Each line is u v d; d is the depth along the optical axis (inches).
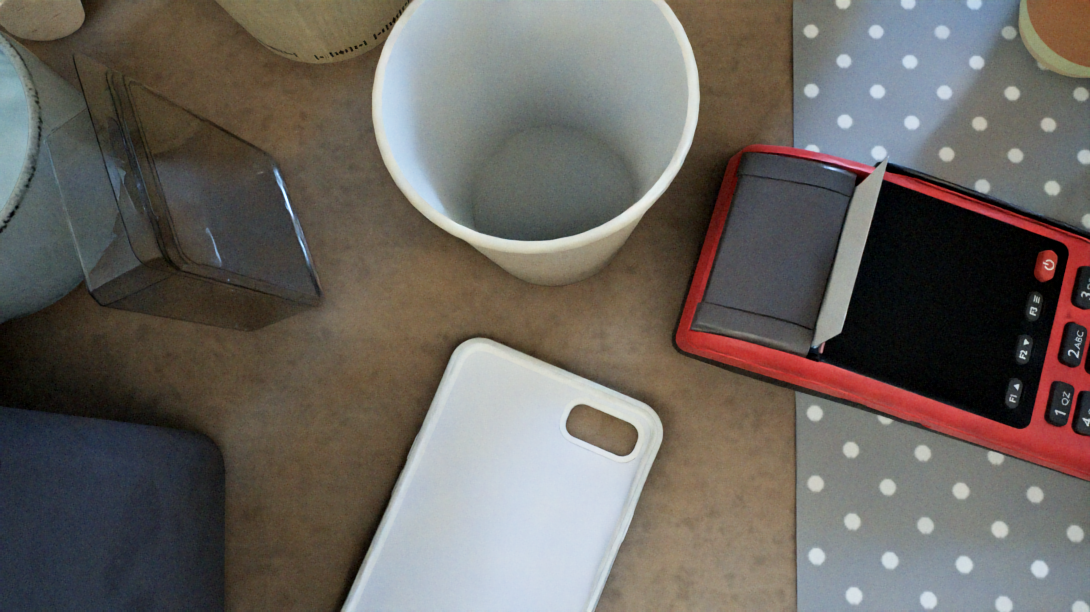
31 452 8.83
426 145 11.47
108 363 13.94
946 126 13.82
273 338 13.86
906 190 12.03
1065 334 11.94
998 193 13.56
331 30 13.58
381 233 14.08
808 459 12.97
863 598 12.56
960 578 12.54
